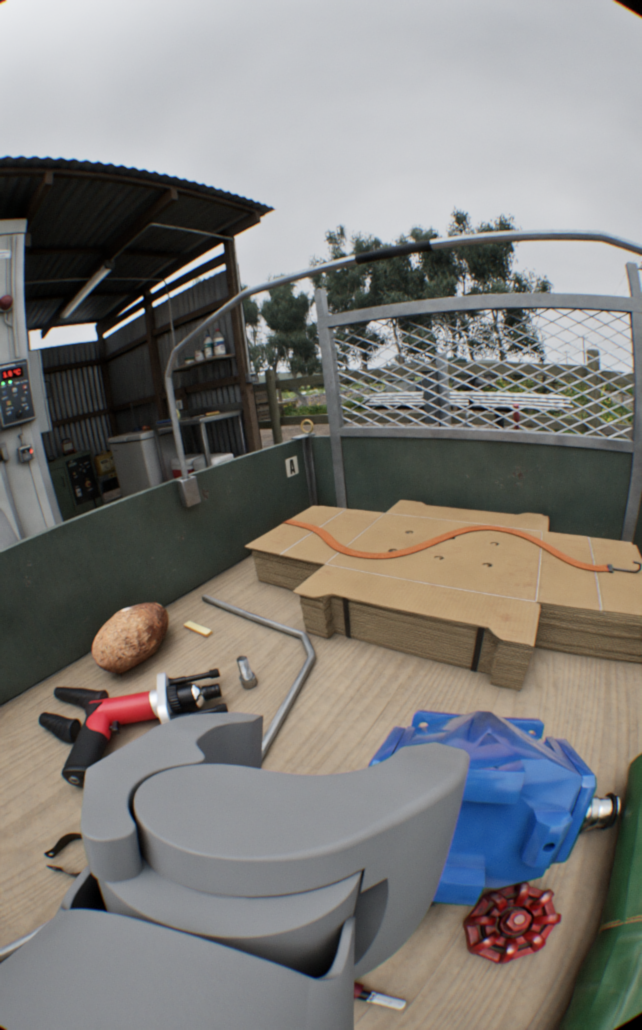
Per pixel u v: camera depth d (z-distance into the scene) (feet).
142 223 5.819
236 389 9.637
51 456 12.193
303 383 10.298
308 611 2.402
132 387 12.615
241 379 9.078
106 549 2.474
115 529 2.525
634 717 1.214
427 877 0.226
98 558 2.423
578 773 0.639
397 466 3.805
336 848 0.169
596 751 1.145
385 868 0.189
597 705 1.392
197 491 3.033
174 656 2.343
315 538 3.119
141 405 12.601
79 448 13.195
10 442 4.717
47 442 11.970
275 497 3.996
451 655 1.957
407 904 0.201
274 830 0.184
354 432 3.934
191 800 0.208
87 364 12.652
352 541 2.979
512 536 2.668
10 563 1.862
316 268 1.662
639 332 1.934
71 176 3.505
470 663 1.901
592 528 2.781
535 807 0.637
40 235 5.035
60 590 2.178
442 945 0.558
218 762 0.377
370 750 1.524
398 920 0.192
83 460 11.758
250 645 2.415
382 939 0.177
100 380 13.456
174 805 0.197
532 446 2.915
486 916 0.583
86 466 11.891
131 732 1.686
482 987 0.331
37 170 2.920
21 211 3.864
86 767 1.277
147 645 2.200
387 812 0.210
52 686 1.999
